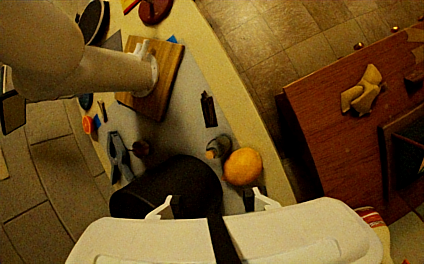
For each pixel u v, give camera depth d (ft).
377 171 0.734
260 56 3.151
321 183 0.894
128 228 0.305
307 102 0.827
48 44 0.320
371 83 0.605
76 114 1.819
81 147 1.744
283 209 0.329
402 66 0.529
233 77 1.093
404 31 0.447
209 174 1.232
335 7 2.278
